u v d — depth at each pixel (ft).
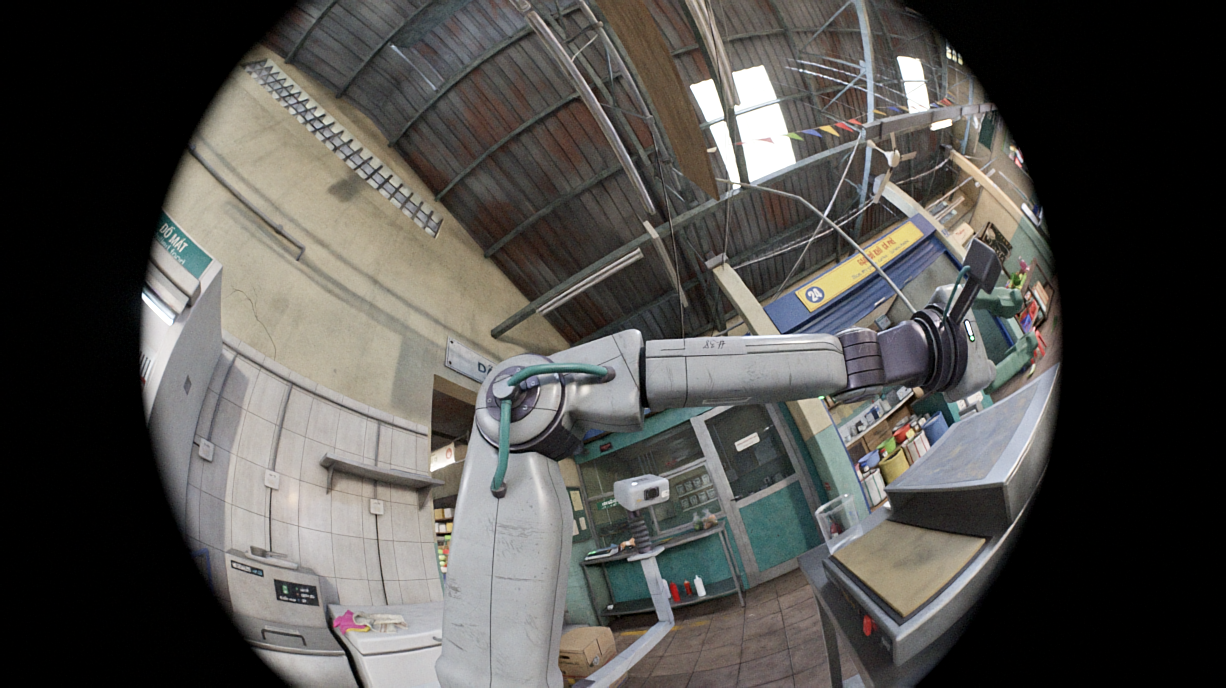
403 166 8.495
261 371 2.334
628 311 16.201
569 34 6.319
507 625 0.315
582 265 13.924
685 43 6.730
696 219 8.198
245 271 2.150
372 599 2.282
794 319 7.411
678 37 6.571
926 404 5.060
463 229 11.545
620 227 12.801
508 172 10.347
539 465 0.503
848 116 8.031
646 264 14.412
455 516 0.457
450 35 5.981
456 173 9.857
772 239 13.581
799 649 1.982
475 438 0.542
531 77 7.538
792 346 0.472
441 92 6.851
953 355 0.269
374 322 5.506
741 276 15.514
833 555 1.114
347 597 1.905
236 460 1.324
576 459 11.257
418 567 3.549
